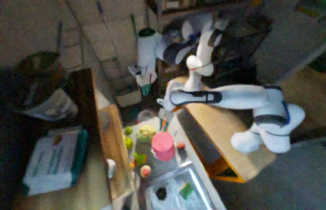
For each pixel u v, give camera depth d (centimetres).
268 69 218.1
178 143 100.5
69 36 88.8
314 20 145.1
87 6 118.1
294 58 180.8
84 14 122.1
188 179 86.9
